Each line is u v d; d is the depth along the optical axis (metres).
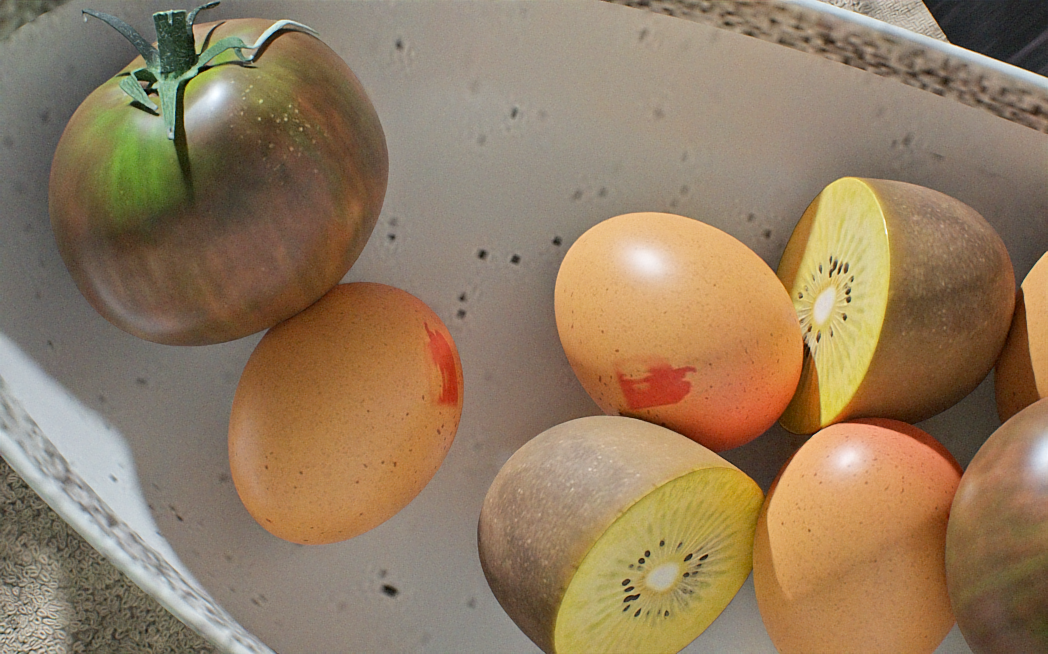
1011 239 0.647
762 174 0.653
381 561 0.630
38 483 0.587
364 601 0.627
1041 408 0.573
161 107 0.591
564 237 0.650
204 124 0.584
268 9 0.638
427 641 0.625
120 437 0.623
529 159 0.654
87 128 0.599
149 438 0.629
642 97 0.650
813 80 0.638
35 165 0.636
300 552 0.629
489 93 0.652
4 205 0.630
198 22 0.638
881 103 0.637
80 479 0.601
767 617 0.604
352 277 0.647
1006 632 0.562
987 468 0.571
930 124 0.637
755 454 0.638
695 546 0.601
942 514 0.588
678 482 0.584
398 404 0.598
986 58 0.618
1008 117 0.628
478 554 0.631
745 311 0.600
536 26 0.641
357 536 0.632
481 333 0.644
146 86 0.605
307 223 0.588
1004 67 0.617
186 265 0.585
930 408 0.609
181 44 0.600
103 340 0.636
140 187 0.583
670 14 0.633
